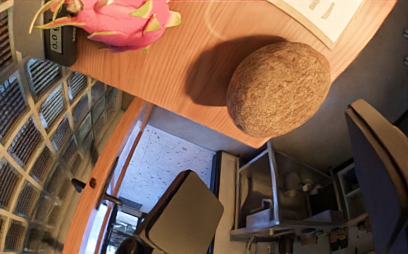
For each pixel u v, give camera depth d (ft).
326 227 3.804
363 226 3.981
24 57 0.795
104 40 0.361
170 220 0.182
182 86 0.824
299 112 0.453
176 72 0.767
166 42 0.655
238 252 3.975
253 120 0.514
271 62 0.442
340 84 3.305
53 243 1.979
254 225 3.593
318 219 4.331
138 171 8.504
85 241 0.952
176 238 0.176
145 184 9.809
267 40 0.587
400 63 1.927
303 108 0.446
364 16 0.339
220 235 4.134
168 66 0.746
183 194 0.214
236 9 0.514
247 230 3.721
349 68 2.892
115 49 0.447
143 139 6.223
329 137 4.801
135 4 0.353
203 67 0.731
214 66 0.720
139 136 4.440
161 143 6.247
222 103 0.872
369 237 3.583
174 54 0.696
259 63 0.465
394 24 1.297
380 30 1.729
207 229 0.218
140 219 16.313
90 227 1.082
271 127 0.503
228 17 0.544
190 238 0.190
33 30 0.423
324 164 6.031
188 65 0.732
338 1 0.348
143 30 0.402
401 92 2.514
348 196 5.030
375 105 3.337
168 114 5.069
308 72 0.409
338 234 4.704
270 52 0.456
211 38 0.622
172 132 5.680
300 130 4.796
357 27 0.398
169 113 5.033
